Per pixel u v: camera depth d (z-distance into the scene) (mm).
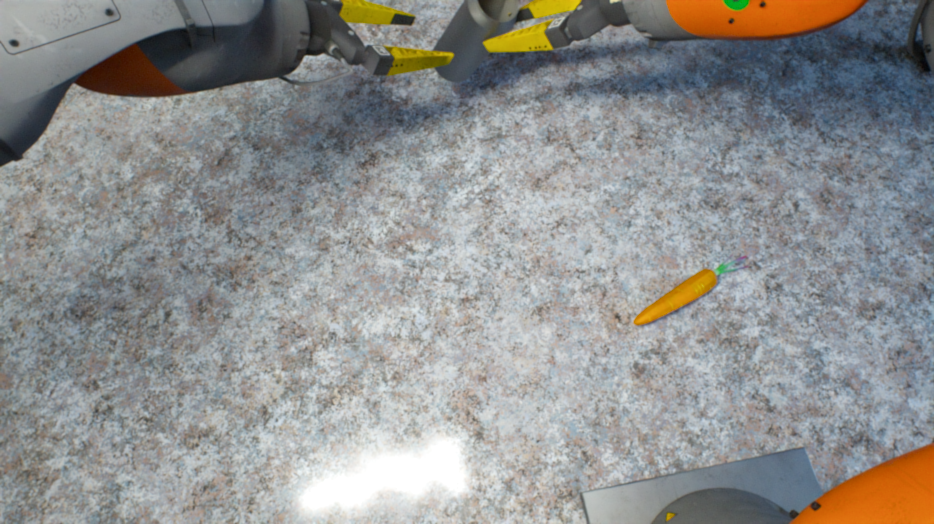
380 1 1053
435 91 977
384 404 782
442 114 959
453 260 861
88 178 916
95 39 380
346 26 618
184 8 409
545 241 872
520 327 822
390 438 766
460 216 888
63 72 375
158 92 484
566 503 735
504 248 868
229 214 891
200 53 459
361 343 814
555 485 743
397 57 636
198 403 783
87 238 876
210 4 427
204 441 765
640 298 838
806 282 846
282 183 911
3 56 350
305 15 548
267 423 773
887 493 350
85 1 371
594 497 722
